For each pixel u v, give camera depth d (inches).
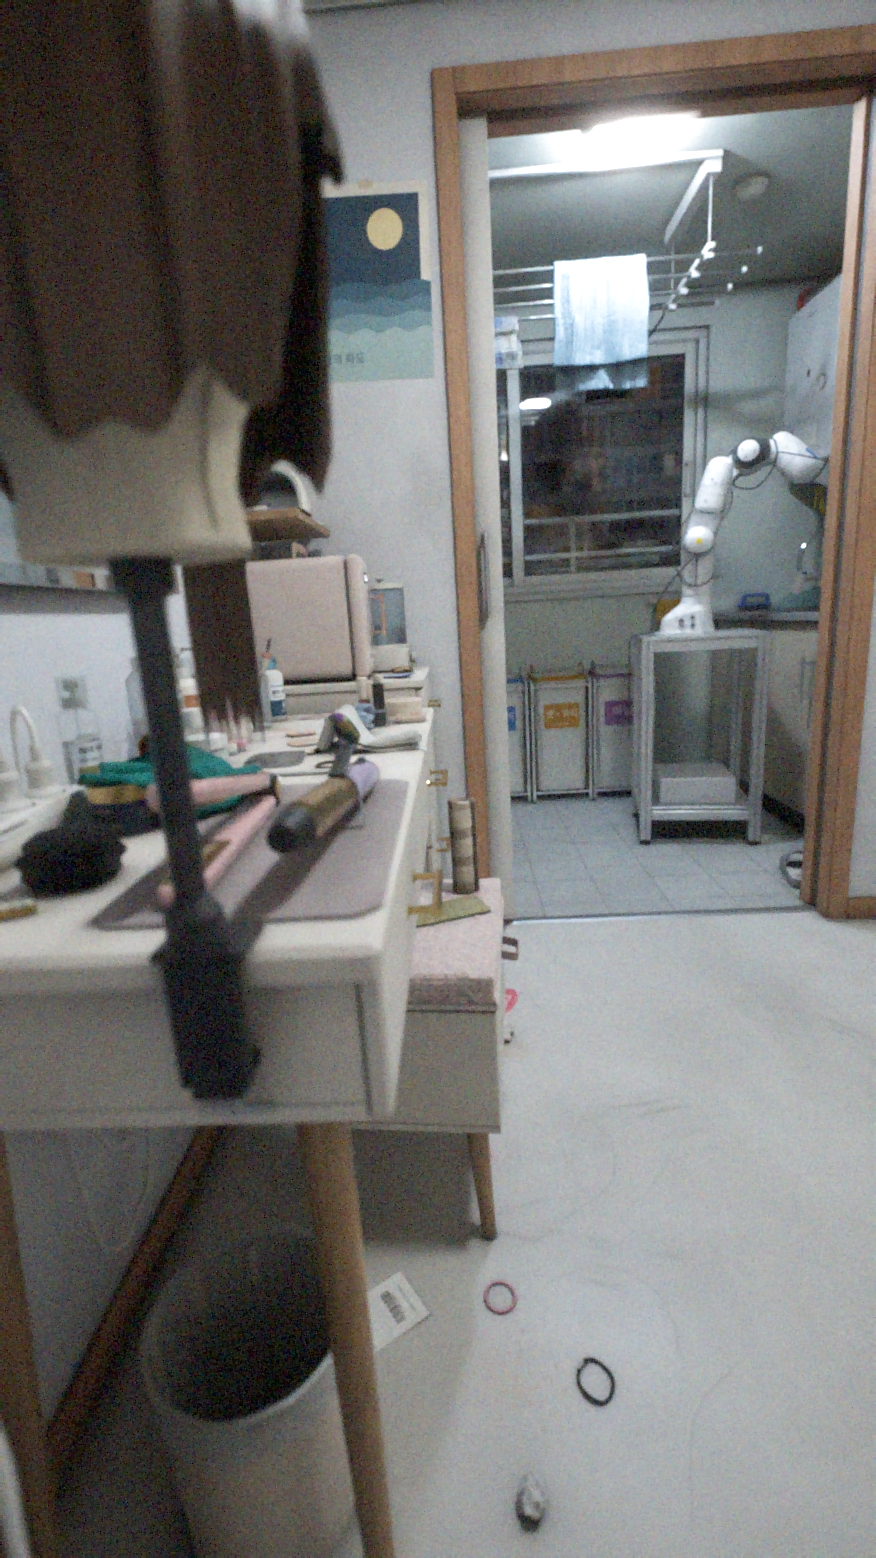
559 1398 32.96
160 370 10.03
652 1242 40.70
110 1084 18.80
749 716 122.23
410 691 59.03
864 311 66.49
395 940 21.56
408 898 26.94
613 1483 29.64
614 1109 51.63
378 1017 18.03
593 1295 37.78
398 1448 31.37
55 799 26.08
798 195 96.64
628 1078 54.91
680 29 60.76
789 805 108.89
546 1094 53.68
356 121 63.18
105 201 9.33
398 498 70.62
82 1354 33.64
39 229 9.20
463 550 71.17
